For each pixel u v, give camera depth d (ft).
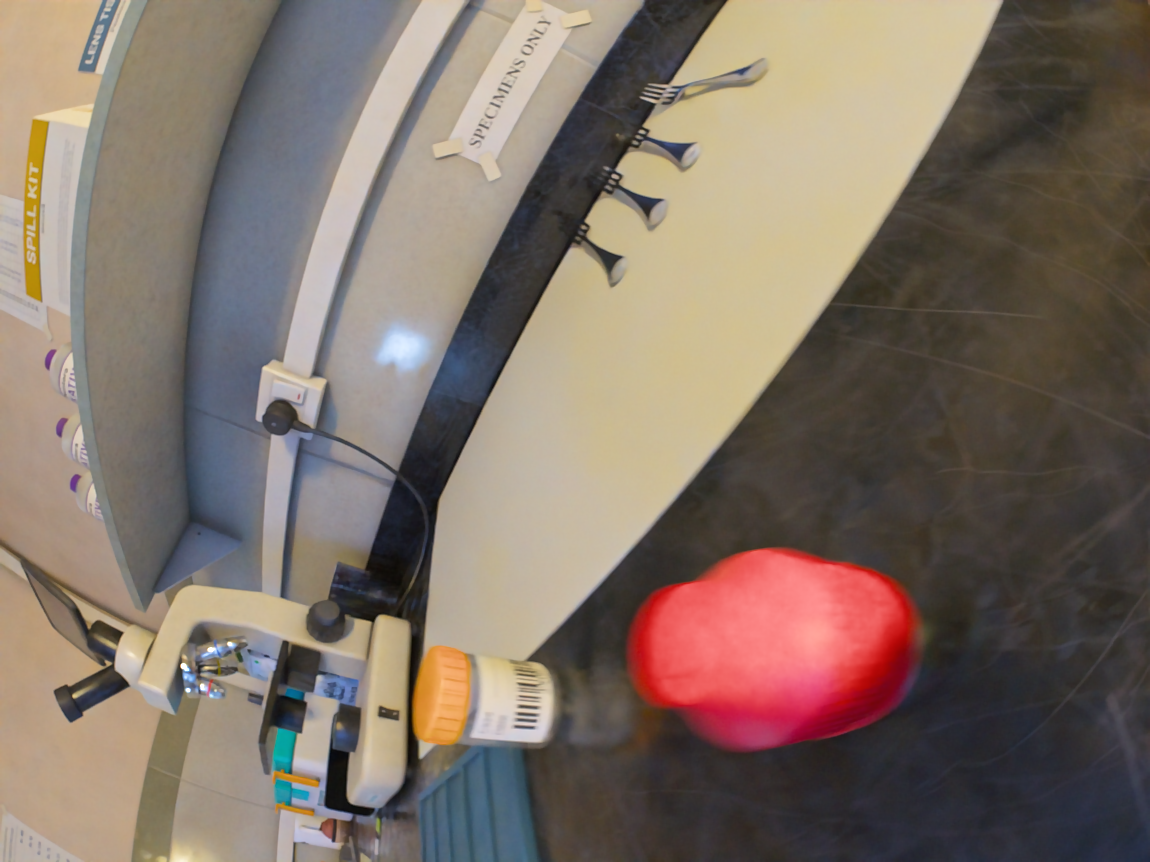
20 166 0.639
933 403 0.264
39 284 0.684
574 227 1.430
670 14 1.010
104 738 1.635
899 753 0.190
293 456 1.779
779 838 0.225
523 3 0.989
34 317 1.079
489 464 1.351
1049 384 0.179
